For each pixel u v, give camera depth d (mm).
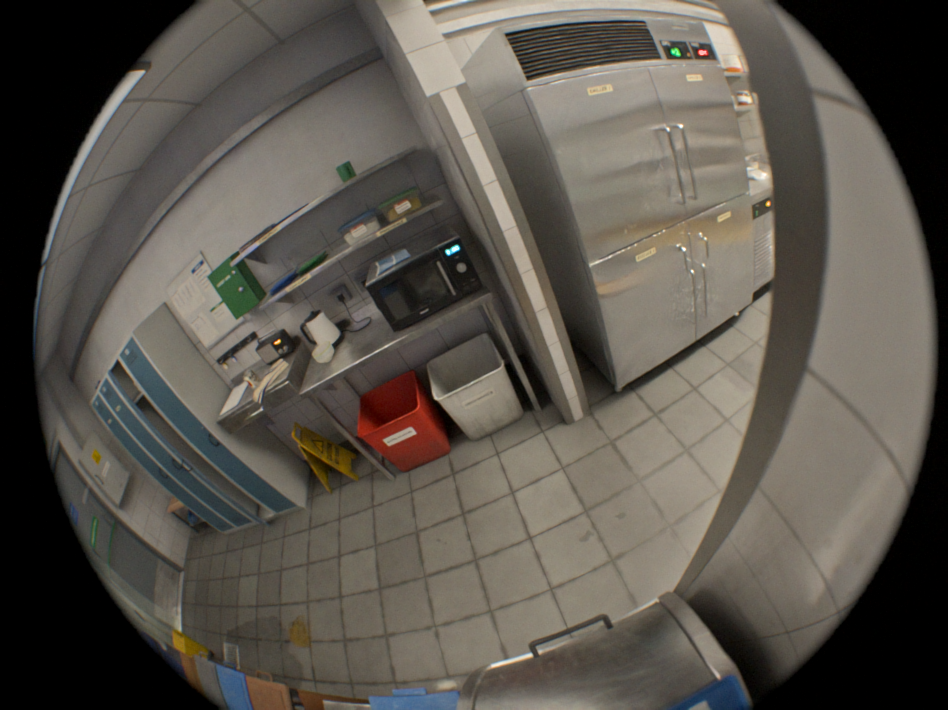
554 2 1207
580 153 1128
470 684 452
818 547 163
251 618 1389
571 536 1408
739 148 1232
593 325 1718
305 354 1953
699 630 343
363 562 1654
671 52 919
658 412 1736
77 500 747
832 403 150
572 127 1068
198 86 826
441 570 1489
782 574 231
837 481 145
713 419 1530
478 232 1589
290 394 1690
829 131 71
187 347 1664
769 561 267
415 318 1633
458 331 2252
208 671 465
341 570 1640
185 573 1821
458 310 1600
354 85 1335
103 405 1226
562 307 2145
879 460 91
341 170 1417
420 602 1363
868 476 103
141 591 1031
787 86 78
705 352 1886
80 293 1101
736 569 375
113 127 391
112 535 1087
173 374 1452
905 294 57
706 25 1325
